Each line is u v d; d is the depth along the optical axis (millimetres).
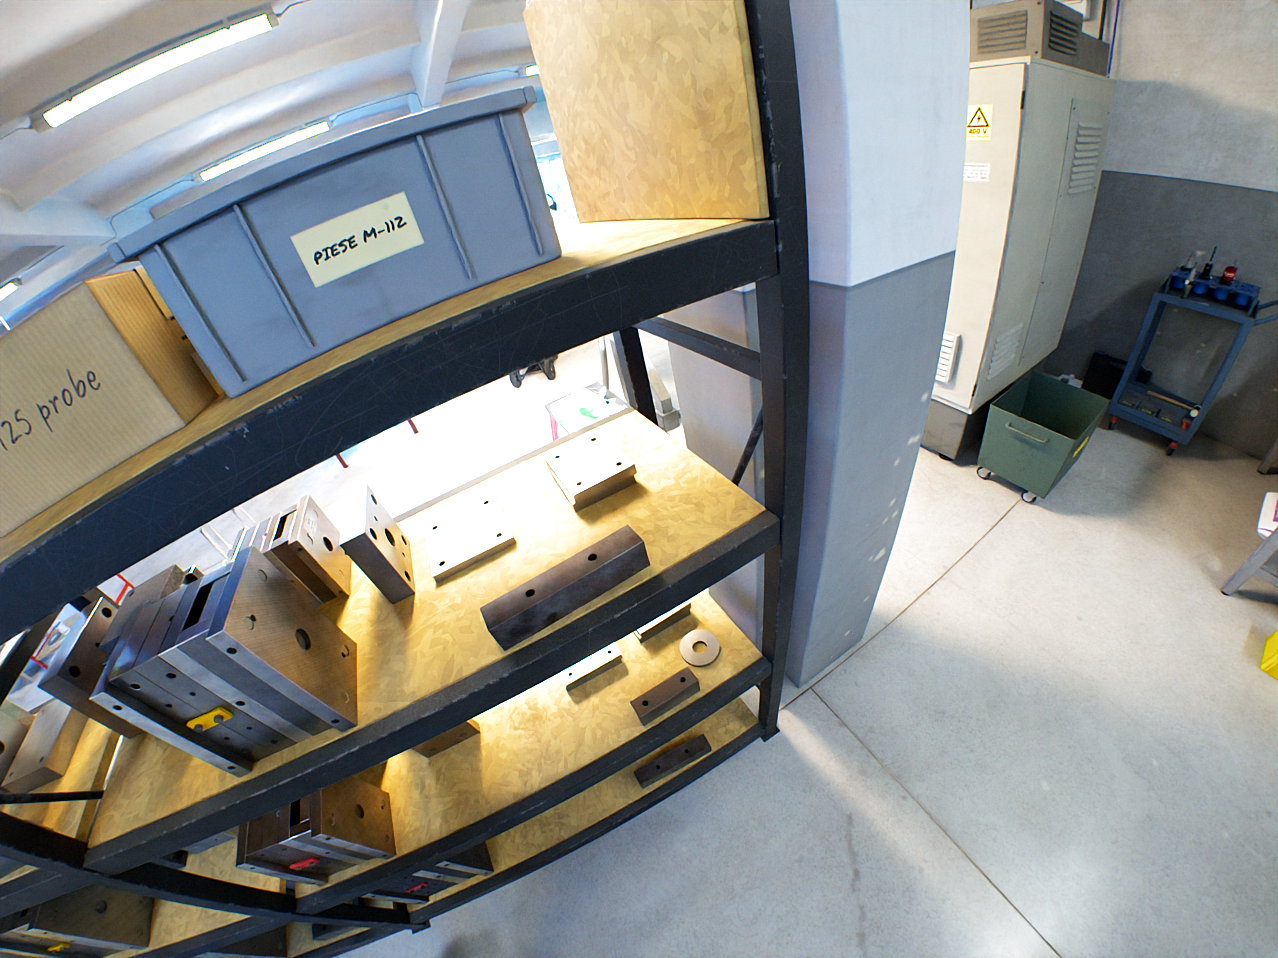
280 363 355
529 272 408
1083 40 973
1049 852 792
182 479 265
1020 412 1895
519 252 409
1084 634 1197
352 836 678
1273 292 1102
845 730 1250
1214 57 887
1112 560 1355
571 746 908
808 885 942
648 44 372
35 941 426
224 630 368
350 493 708
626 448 895
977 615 1402
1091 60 1046
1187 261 1343
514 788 852
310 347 359
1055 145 1140
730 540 642
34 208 1589
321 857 678
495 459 3100
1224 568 1122
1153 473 1580
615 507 759
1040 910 702
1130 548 1359
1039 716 1068
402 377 314
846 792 1106
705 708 915
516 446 3175
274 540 659
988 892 783
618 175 565
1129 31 1110
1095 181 1409
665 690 915
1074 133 1157
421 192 341
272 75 1882
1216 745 765
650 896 1011
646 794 1171
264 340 339
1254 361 1281
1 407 240
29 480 278
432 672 568
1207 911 513
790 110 329
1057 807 864
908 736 1173
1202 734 806
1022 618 1330
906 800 1035
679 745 1267
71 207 1920
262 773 477
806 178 527
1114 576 1304
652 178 502
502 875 1046
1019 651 1247
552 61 542
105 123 1476
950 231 609
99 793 459
